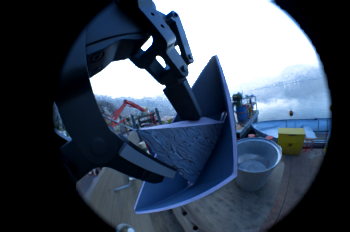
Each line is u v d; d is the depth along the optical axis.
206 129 0.072
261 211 0.103
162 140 0.051
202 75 0.087
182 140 0.059
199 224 0.117
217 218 0.145
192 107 0.064
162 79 0.057
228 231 0.083
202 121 0.083
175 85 0.055
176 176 0.092
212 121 0.087
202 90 0.095
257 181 0.174
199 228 0.103
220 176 0.053
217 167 0.065
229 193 0.239
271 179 0.202
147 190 0.062
